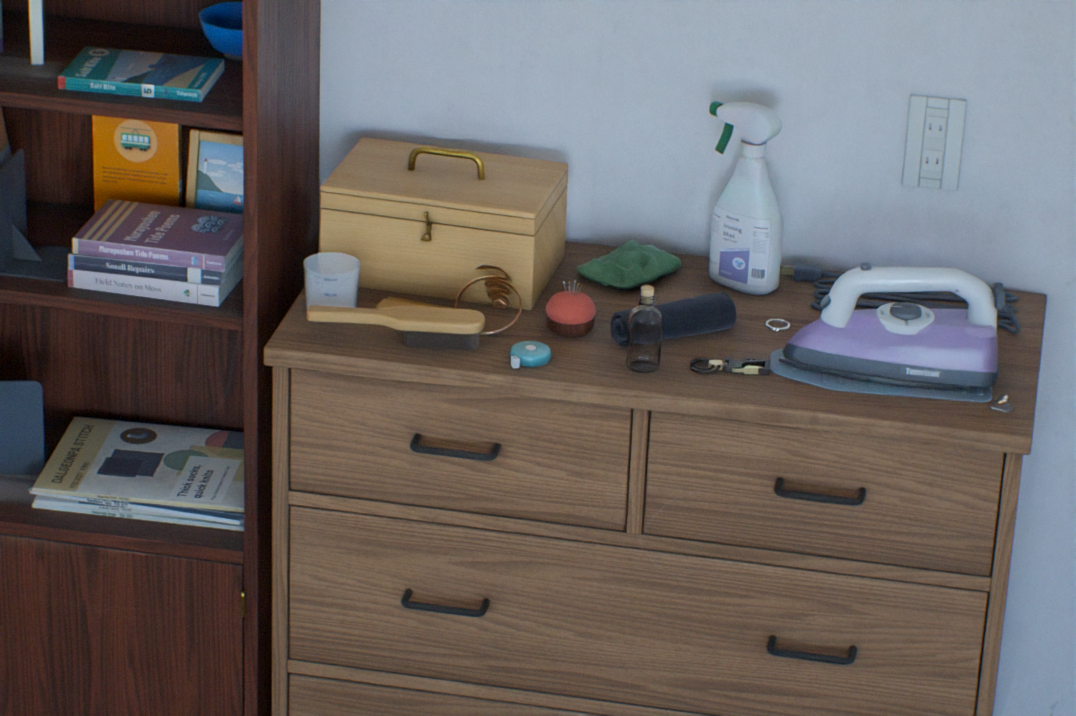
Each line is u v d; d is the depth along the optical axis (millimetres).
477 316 3644
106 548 3927
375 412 3647
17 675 4033
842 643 3660
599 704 3759
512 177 3799
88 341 4141
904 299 3816
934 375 3585
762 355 3663
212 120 3658
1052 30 3735
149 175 3957
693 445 3588
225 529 3941
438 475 3667
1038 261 3862
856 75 3805
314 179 3957
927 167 3830
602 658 3730
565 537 3671
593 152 3912
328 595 3765
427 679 3790
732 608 3668
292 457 3693
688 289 3830
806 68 3813
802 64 3812
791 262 3925
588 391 3571
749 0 3790
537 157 3929
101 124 3939
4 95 3695
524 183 3783
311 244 3982
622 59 3853
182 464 4034
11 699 4051
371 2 3883
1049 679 4105
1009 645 4095
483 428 3629
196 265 3773
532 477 3644
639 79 3860
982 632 3620
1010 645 4095
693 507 3621
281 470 3705
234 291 3830
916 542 3587
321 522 3723
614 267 3817
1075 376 3918
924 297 3828
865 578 3620
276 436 3687
